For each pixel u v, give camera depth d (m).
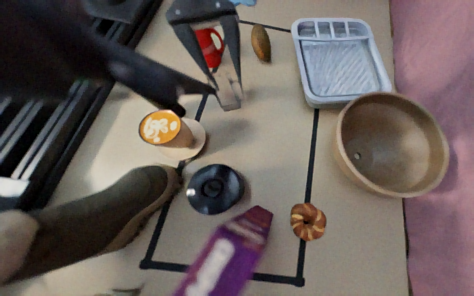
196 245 0.291
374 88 0.374
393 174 0.306
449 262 0.248
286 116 0.384
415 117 0.284
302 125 0.381
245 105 0.382
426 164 0.271
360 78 0.385
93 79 0.108
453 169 0.260
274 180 0.338
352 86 0.376
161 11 0.442
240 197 0.285
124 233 0.255
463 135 0.250
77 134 0.314
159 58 0.398
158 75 0.114
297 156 0.358
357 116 0.316
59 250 0.181
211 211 0.238
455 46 0.292
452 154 0.264
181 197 0.312
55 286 0.257
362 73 0.393
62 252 0.184
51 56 0.077
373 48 0.377
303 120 0.385
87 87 0.318
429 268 0.273
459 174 0.250
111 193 0.222
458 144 0.256
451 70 0.287
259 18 0.469
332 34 0.378
